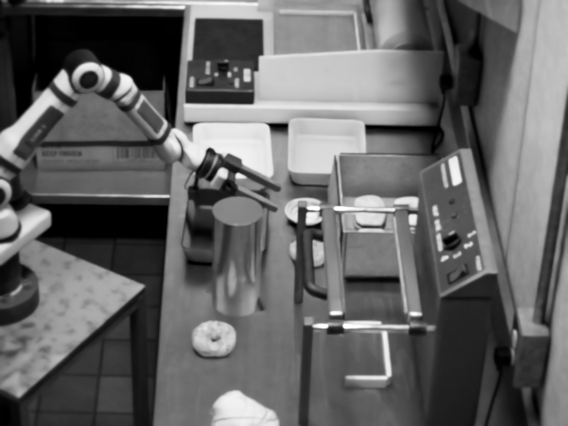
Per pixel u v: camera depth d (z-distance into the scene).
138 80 4.991
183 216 3.444
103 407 4.256
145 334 3.382
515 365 2.727
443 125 3.799
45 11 4.308
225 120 3.748
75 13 4.313
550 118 2.735
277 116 3.744
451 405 2.824
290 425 2.892
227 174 3.221
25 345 3.137
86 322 3.205
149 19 5.115
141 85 5.002
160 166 4.796
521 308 2.747
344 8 4.070
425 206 2.926
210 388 2.971
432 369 2.782
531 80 2.917
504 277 3.124
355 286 3.252
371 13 3.870
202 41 3.972
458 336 2.733
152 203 4.703
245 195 3.232
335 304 2.766
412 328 2.729
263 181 3.296
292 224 3.431
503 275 3.130
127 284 3.317
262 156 3.647
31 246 3.419
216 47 3.947
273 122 3.753
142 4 4.302
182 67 3.998
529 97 2.936
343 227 3.218
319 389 2.939
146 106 3.129
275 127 3.766
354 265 3.236
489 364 3.053
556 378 2.644
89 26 5.125
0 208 3.085
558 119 2.665
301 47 3.885
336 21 4.007
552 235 2.601
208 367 3.022
